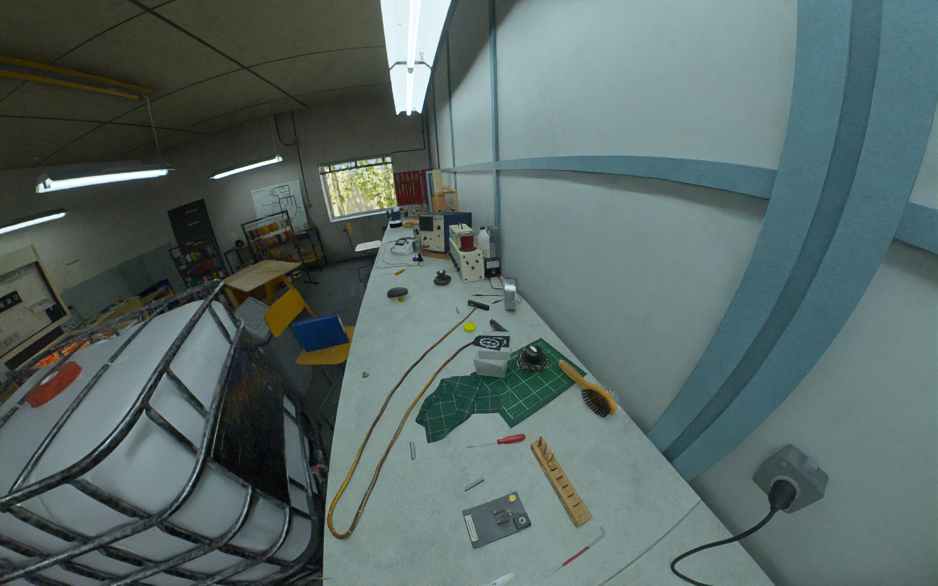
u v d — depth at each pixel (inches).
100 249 45.81
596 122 19.38
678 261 15.36
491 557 11.27
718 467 12.45
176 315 20.74
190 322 17.58
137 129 41.33
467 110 56.25
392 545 11.50
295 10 33.93
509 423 21.34
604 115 18.21
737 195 10.26
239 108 76.74
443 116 89.21
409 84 51.31
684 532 10.66
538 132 28.97
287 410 36.74
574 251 27.93
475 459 18.22
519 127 33.33
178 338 14.79
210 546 8.96
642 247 18.41
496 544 12.08
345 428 20.00
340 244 161.40
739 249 10.88
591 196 22.99
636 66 13.39
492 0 27.94
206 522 9.75
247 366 28.27
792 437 7.75
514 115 33.78
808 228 6.48
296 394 55.63
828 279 5.90
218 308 27.35
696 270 14.06
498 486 16.06
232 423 18.62
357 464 16.89
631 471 15.99
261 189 119.87
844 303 5.27
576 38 17.41
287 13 33.75
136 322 30.25
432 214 57.15
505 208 45.84
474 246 49.01
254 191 118.09
